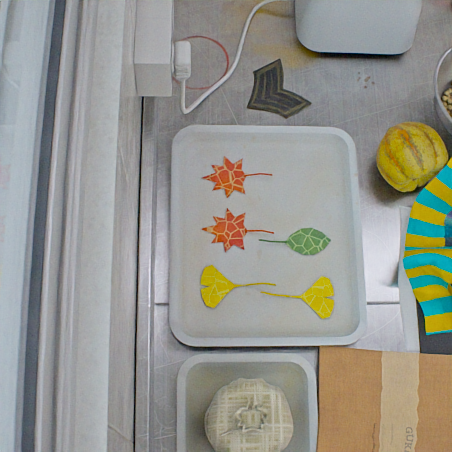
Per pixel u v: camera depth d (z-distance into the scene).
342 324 0.968
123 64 0.713
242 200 1.019
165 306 0.969
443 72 1.058
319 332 0.960
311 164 1.043
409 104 1.089
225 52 1.099
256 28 1.117
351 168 1.027
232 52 1.100
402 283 0.997
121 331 0.707
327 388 0.930
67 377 0.559
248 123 1.063
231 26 1.115
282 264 0.993
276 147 1.047
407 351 0.967
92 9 0.669
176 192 1.000
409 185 1.009
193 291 0.974
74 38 0.641
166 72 0.846
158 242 0.997
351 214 1.008
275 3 1.134
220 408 0.845
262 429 0.823
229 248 0.993
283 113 1.068
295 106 1.073
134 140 0.857
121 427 0.696
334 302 0.980
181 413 0.903
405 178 0.980
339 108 1.080
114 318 0.645
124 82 0.726
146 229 0.907
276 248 1.000
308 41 1.075
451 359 0.957
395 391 0.940
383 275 1.000
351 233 1.001
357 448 0.910
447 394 0.941
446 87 1.078
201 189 1.021
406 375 0.948
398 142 0.974
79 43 0.656
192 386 0.928
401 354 0.958
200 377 0.934
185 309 0.961
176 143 1.024
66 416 0.550
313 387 0.923
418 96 1.095
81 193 0.619
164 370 0.941
